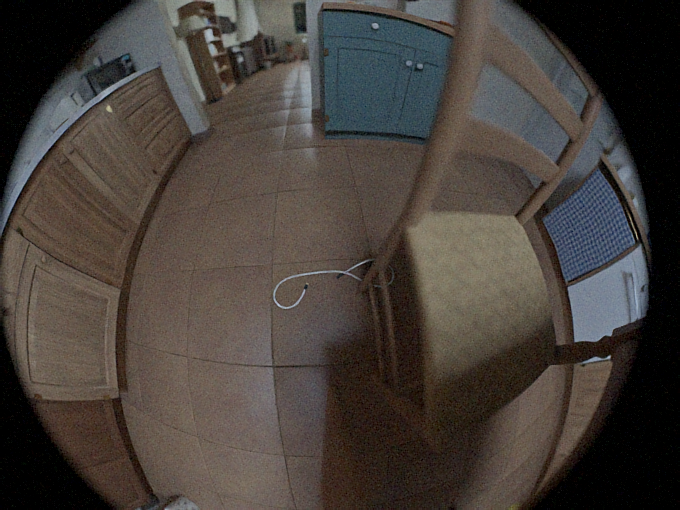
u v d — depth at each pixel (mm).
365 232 776
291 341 612
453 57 60
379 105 773
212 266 729
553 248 656
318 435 469
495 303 207
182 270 726
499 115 867
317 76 877
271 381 555
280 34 2285
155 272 724
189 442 404
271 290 688
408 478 342
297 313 651
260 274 712
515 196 917
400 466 381
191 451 382
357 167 941
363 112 825
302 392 540
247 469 381
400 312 642
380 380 455
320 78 836
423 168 178
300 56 3114
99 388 260
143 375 511
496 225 263
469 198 869
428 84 588
